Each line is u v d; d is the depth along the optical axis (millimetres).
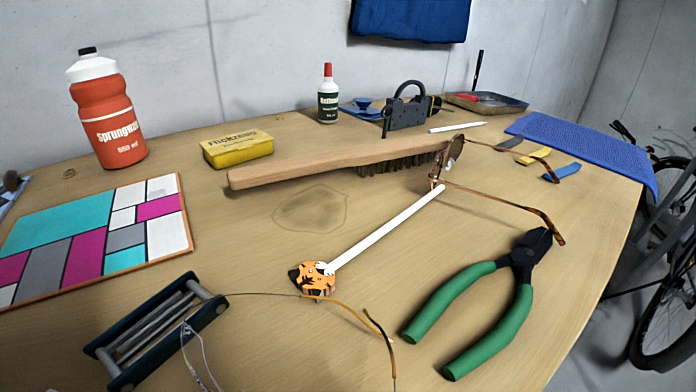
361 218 249
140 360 107
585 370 742
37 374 91
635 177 351
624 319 911
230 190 279
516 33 831
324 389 120
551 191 306
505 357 134
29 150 291
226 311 157
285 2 412
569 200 289
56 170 303
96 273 163
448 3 553
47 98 278
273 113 529
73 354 109
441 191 295
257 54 443
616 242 221
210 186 284
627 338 826
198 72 403
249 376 122
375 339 148
